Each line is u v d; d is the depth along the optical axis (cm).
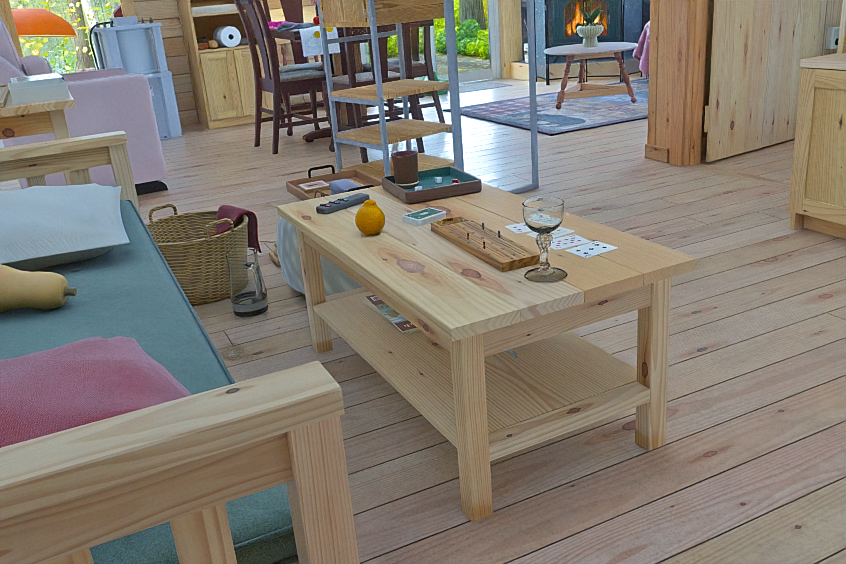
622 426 176.5
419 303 141.4
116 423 69.4
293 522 79.8
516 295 141.3
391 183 214.2
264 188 422.1
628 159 418.0
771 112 410.9
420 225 186.5
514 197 203.5
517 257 154.3
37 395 91.8
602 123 514.1
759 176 365.3
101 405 90.3
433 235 178.6
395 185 211.7
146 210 397.4
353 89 410.3
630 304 152.8
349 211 203.9
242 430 69.1
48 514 64.9
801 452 162.1
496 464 166.7
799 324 217.6
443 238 175.9
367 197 211.0
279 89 500.5
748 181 358.8
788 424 172.0
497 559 139.5
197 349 126.8
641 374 163.1
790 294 237.1
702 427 173.6
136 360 102.7
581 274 148.5
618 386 163.6
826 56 271.5
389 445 176.8
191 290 264.6
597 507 150.8
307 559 77.2
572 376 169.2
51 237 168.1
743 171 376.0
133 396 93.5
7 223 171.2
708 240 288.2
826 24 434.1
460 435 145.5
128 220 206.9
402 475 165.7
